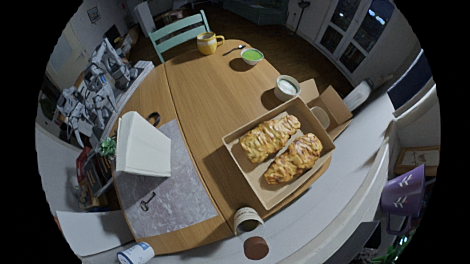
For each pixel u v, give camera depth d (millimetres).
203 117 379
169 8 3032
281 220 281
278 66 1495
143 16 1375
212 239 256
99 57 150
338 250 77
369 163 202
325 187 298
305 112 372
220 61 473
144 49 1741
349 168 279
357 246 55
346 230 91
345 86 1485
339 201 188
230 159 338
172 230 256
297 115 389
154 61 1546
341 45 1317
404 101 101
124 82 339
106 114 311
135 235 225
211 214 283
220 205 294
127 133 168
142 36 2061
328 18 1157
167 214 273
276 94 406
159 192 294
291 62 1551
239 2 1783
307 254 89
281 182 300
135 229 235
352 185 198
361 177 190
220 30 1858
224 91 415
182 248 236
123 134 167
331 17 1093
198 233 260
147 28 1722
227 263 173
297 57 1615
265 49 1633
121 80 322
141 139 204
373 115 456
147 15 1442
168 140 333
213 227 270
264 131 332
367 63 1037
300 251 102
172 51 1620
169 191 298
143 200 275
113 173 295
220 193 305
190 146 346
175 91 414
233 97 407
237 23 2006
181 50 1616
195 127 367
